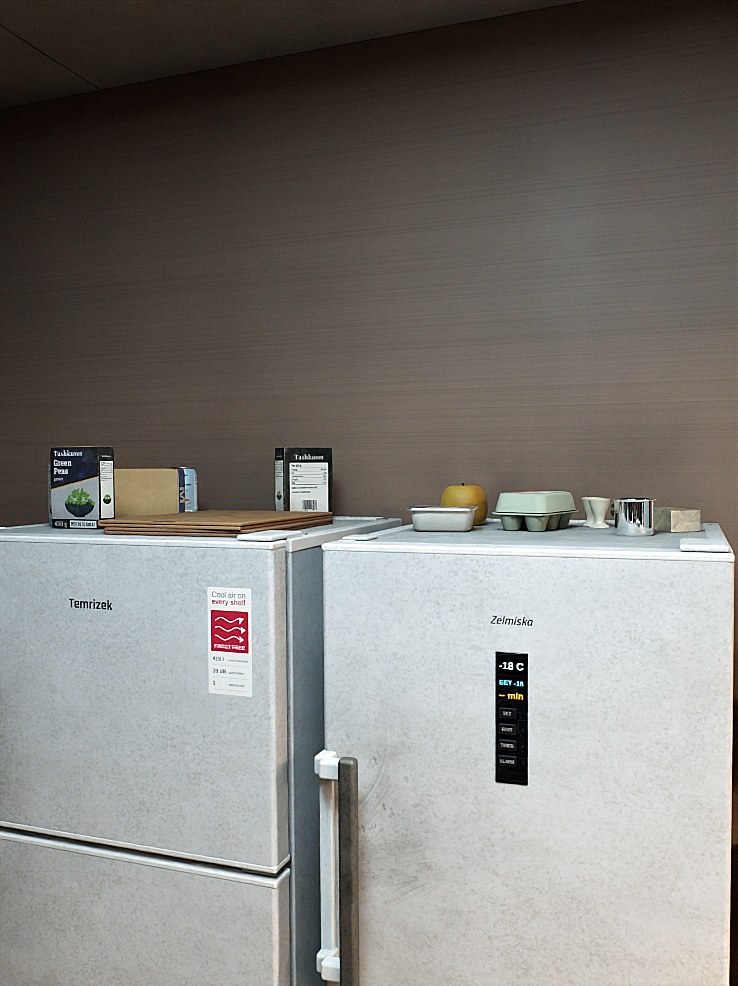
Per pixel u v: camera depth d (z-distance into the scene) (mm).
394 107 2007
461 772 1287
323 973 1322
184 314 2213
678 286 1810
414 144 1994
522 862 1260
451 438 1986
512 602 1253
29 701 1543
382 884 1335
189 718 1431
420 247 1997
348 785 1284
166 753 1449
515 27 1907
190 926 1444
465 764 1284
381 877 1335
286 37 2010
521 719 1252
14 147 2380
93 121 2289
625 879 1211
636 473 1851
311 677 1516
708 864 1173
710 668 1164
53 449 1739
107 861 1497
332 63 2056
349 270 2057
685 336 1809
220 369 2183
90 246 2304
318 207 2079
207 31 1978
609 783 1214
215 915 1427
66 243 2330
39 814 1544
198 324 2200
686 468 1816
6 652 1557
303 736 1485
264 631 1379
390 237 2020
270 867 1389
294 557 1449
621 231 1845
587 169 1865
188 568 1423
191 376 2212
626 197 1840
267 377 2139
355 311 2056
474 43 1939
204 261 2189
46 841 1542
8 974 1581
